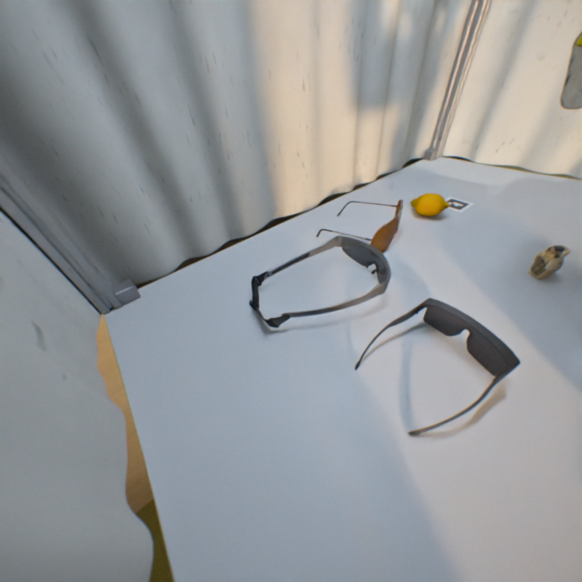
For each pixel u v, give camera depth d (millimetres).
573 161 635
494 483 228
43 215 314
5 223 293
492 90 685
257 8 382
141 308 422
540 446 245
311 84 474
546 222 510
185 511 230
